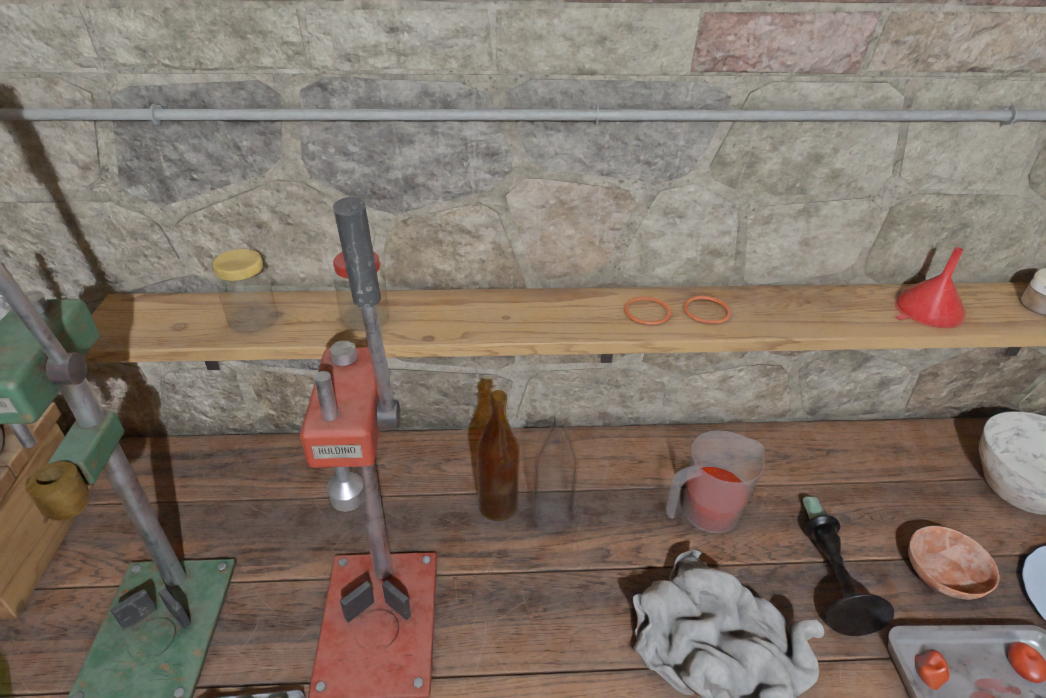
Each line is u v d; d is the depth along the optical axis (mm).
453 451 1299
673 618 981
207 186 1012
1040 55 950
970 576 1092
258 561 1098
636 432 1349
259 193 1020
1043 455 1282
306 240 1075
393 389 1281
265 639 993
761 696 883
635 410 1350
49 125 942
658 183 1047
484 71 931
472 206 1054
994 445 1296
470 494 1222
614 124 984
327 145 980
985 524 1185
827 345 1053
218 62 901
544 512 1188
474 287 1146
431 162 1005
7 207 1014
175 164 988
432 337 1028
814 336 1048
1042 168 1061
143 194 1015
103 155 976
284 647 984
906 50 936
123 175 995
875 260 1153
